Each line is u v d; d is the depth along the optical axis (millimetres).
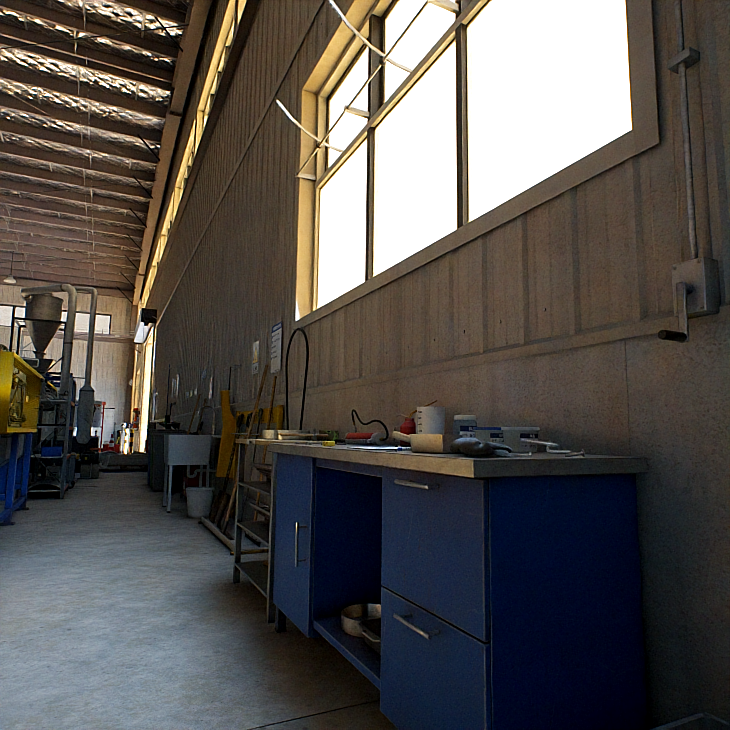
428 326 2449
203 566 3628
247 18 6421
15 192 18272
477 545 1178
